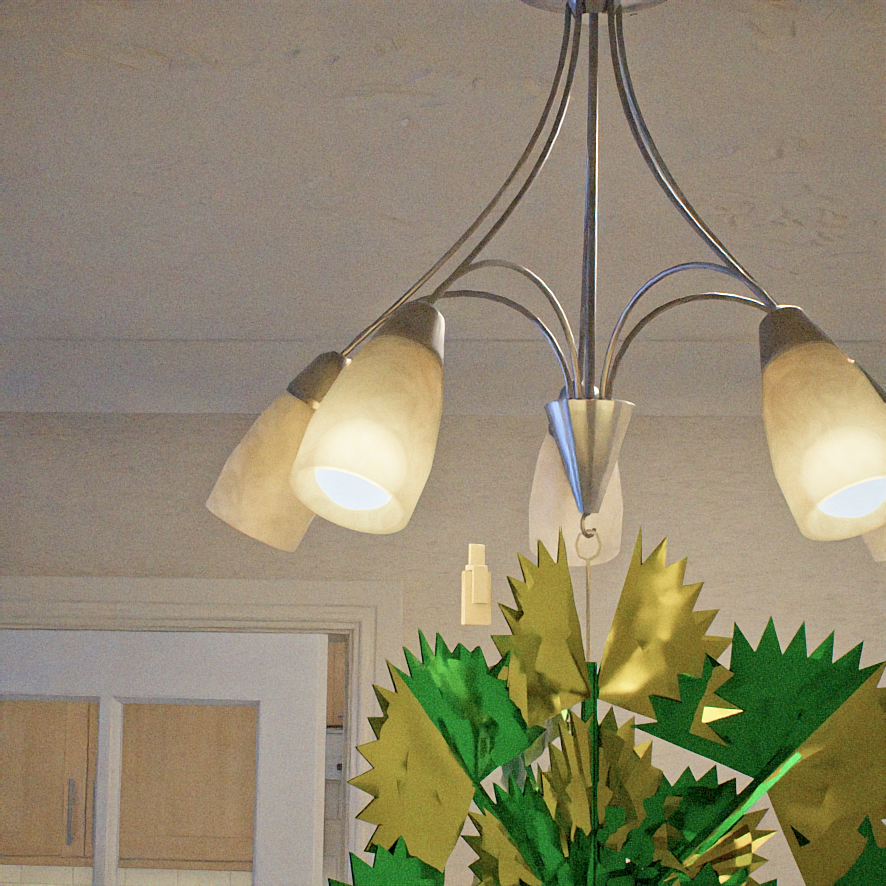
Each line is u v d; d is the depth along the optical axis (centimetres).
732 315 257.6
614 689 123.3
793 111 162.8
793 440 105.6
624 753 122.5
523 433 287.5
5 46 149.2
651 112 163.9
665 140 172.5
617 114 164.6
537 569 120.8
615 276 233.2
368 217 204.5
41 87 159.8
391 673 111.1
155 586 288.5
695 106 161.9
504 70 153.0
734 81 154.8
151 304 257.1
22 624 291.6
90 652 280.4
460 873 282.1
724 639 121.8
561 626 121.4
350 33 144.6
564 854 120.4
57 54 151.0
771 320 110.5
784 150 175.1
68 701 281.9
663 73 152.7
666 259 222.9
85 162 183.8
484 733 116.6
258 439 133.0
